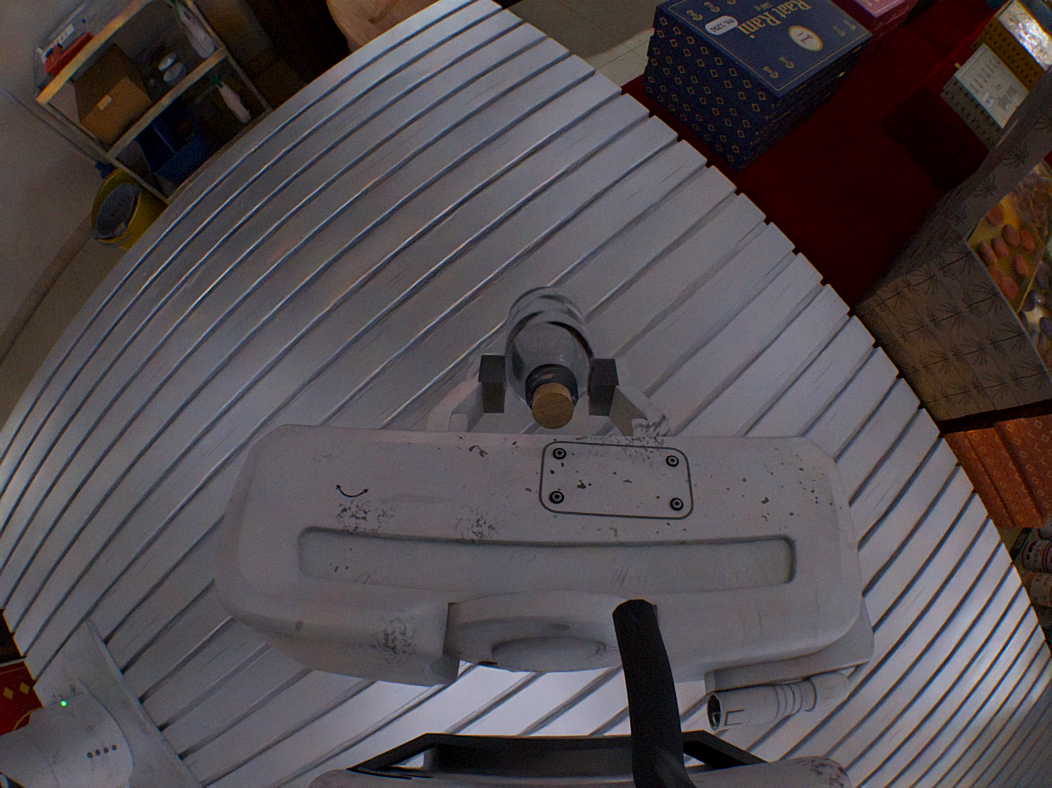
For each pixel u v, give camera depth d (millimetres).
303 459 146
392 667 115
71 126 919
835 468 145
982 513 422
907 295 536
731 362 476
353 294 527
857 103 732
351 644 101
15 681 795
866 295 640
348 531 131
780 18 550
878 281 638
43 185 1264
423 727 429
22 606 472
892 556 435
